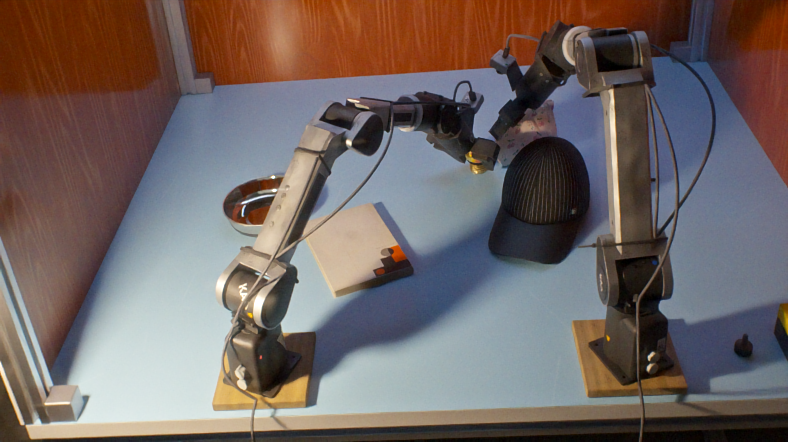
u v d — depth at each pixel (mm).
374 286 1457
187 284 1504
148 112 1869
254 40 2078
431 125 1482
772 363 1241
